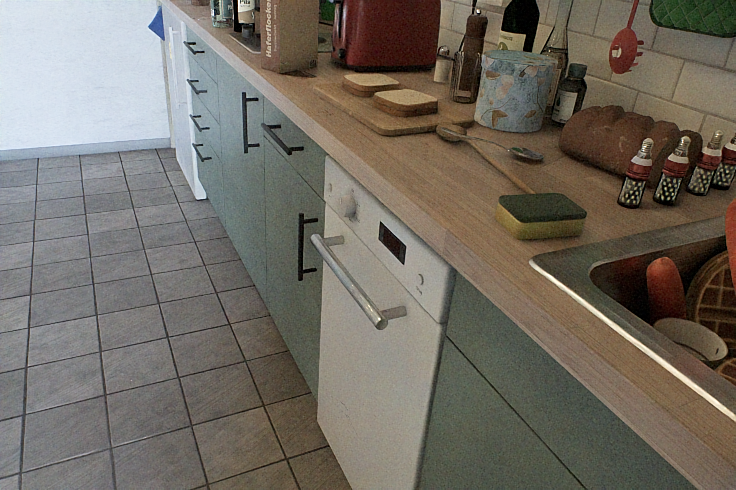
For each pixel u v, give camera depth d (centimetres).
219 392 166.9
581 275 61.9
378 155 90.9
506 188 82.7
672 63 104.1
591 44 119.9
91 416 155.5
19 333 183.1
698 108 101.1
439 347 83.3
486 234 69.3
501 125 106.9
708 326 71.8
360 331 108.8
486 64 105.1
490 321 70.8
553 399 62.4
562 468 62.8
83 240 237.0
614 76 115.9
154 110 324.7
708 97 99.0
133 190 283.1
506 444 71.9
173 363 176.5
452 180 83.9
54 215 254.3
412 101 106.2
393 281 92.3
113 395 162.8
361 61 140.5
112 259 225.8
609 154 88.9
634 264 68.1
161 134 332.8
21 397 159.7
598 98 120.4
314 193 122.1
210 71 200.4
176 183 294.0
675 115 105.3
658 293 66.5
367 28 136.9
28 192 272.3
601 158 90.2
